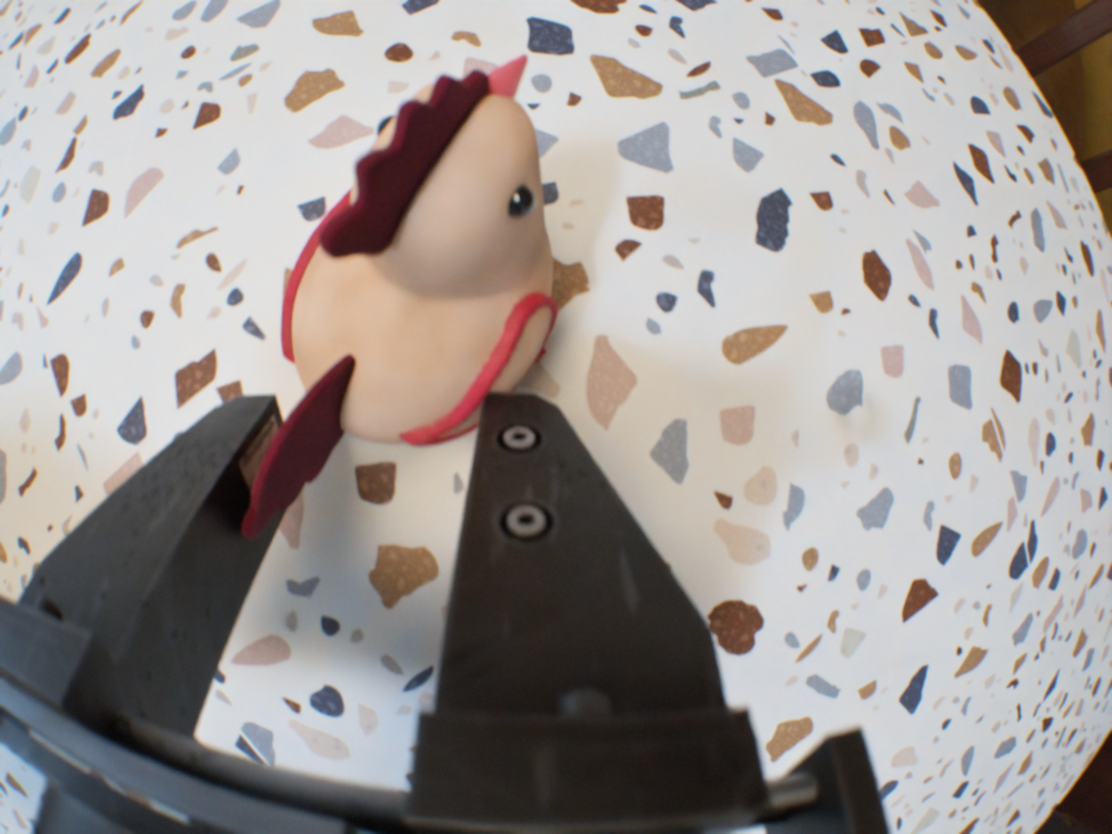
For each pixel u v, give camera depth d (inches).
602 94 6.86
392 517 6.44
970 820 7.62
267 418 4.18
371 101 6.51
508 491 3.37
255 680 6.15
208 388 6.20
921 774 7.33
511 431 3.87
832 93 7.31
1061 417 7.85
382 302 3.74
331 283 3.81
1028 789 7.97
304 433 3.66
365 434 4.37
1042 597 7.75
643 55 6.95
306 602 6.29
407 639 6.42
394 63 6.55
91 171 5.94
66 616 2.13
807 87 7.25
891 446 7.22
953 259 7.50
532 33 6.77
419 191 2.91
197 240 6.20
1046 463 7.75
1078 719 8.23
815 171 7.20
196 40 6.17
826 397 7.10
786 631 6.97
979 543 7.45
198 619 2.91
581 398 6.72
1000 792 7.75
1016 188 7.88
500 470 3.54
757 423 6.97
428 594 6.47
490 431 3.90
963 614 7.40
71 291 5.91
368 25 6.51
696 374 6.89
